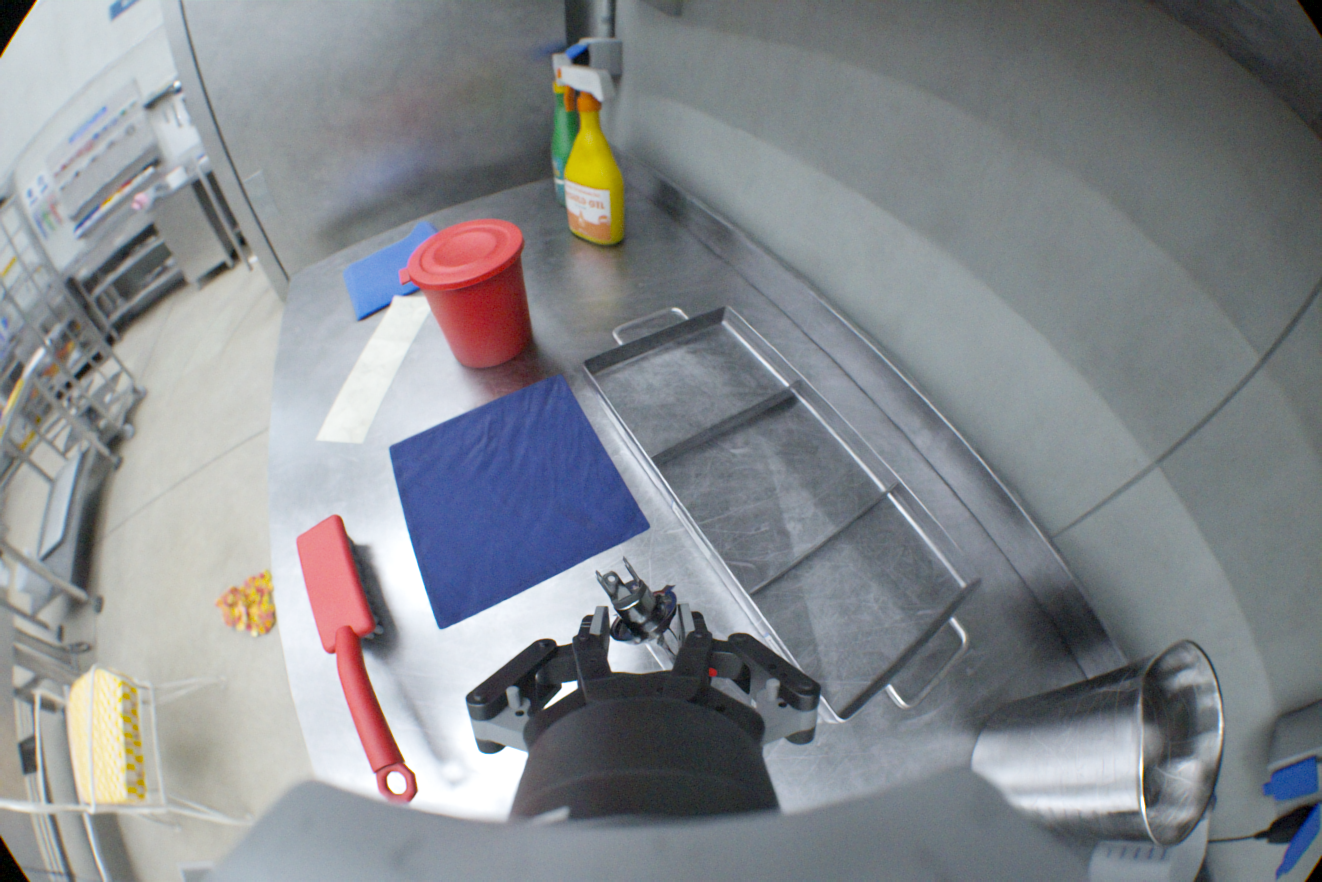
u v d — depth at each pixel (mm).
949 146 302
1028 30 170
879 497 387
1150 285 194
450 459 418
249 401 1560
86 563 928
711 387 482
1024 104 217
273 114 445
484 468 415
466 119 688
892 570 371
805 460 434
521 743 130
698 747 89
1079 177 211
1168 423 214
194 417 1491
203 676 879
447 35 529
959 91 260
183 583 1044
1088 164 198
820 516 400
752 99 476
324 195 630
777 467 428
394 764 214
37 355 700
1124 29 100
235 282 2172
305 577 297
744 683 182
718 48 467
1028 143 234
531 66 663
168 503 1216
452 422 444
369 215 724
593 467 422
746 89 474
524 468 417
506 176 837
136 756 391
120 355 1792
